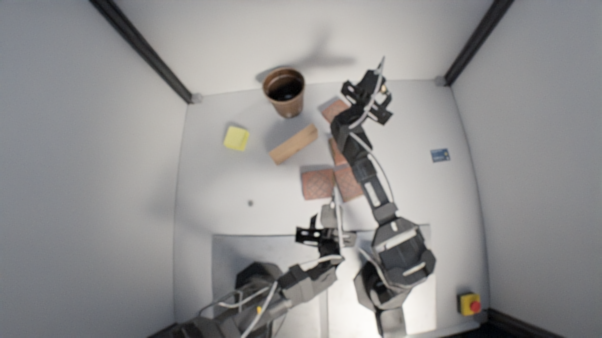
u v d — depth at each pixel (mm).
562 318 342
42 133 349
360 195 805
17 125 291
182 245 829
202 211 866
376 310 682
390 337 609
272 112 970
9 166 274
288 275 411
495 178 679
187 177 916
